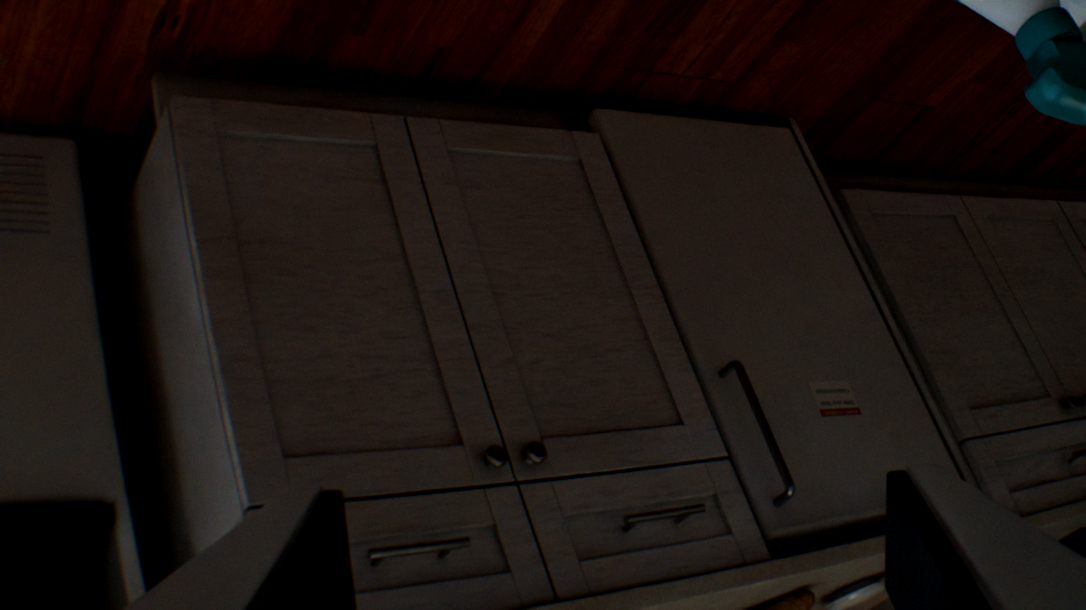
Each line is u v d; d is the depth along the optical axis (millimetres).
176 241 1538
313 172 1680
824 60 2389
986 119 2869
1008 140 3009
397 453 1475
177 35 1654
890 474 119
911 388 2174
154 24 1618
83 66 1618
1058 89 620
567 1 1950
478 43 1945
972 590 94
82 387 1468
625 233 1979
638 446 1716
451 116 2011
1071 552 97
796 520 1814
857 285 2272
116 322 1754
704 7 2105
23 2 1481
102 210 1880
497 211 1850
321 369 1491
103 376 1499
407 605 1350
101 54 1617
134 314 1678
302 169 1671
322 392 1471
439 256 1718
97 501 1392
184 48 1680
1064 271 2979
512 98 2096
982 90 2745
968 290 2678
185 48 1681
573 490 1601
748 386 1871
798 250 2234
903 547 112
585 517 1591
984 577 93
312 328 1521
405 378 1561
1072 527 2466
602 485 1634
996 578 93
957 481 115
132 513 1665
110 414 1474
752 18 2186
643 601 1533
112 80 1665
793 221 2280
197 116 1603
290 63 1800
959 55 2579
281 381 1444
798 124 2548
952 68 2612
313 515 106
